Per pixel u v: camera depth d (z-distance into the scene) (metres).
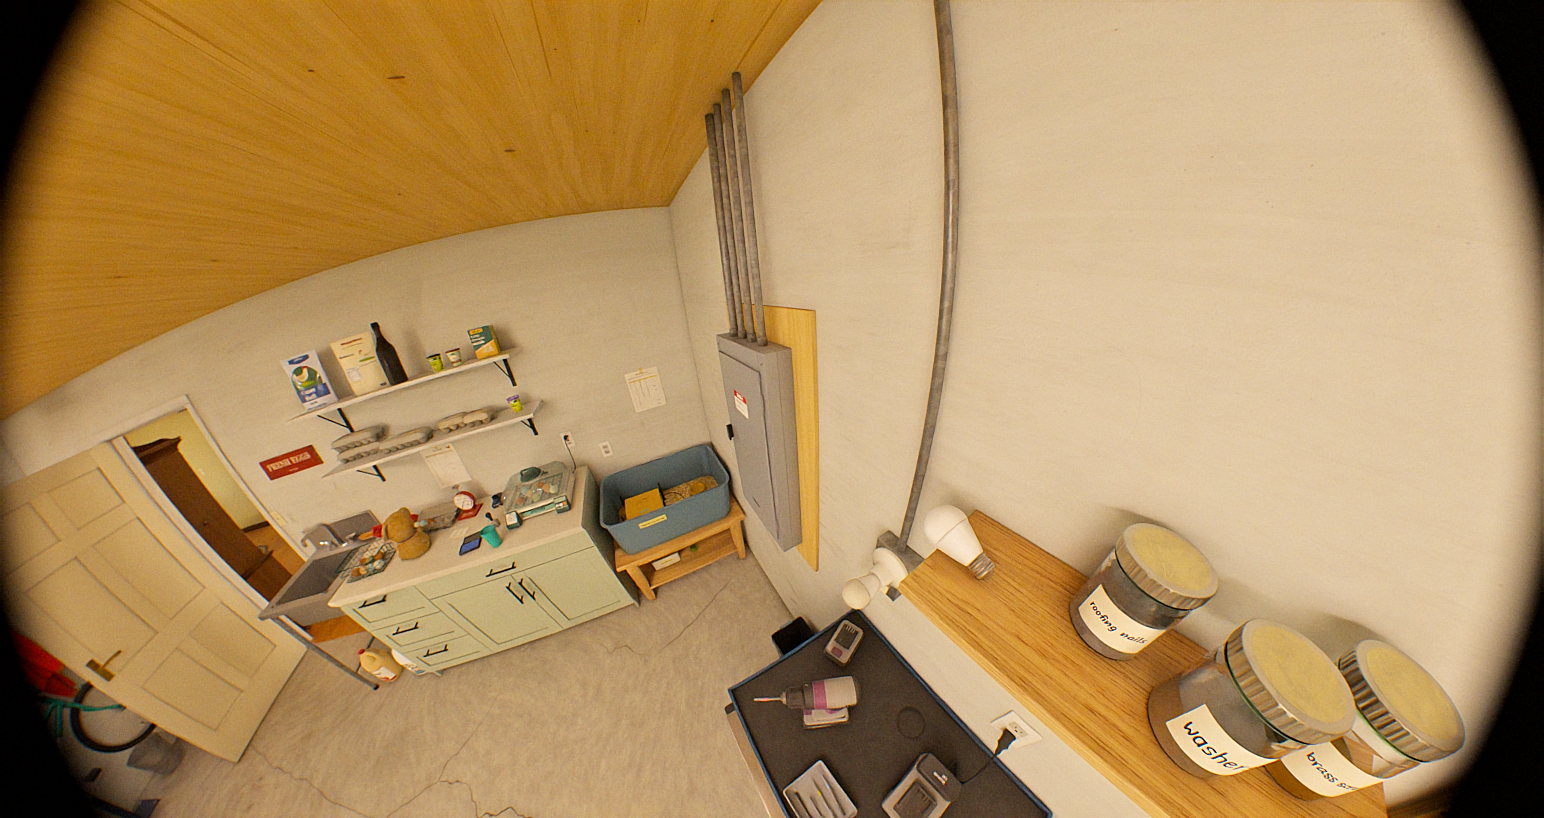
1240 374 0.109
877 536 0.616
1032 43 0.151
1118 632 0.149
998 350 0.301
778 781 0.406
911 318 0.402
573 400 1.581
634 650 1.370
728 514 1.799
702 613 1.604
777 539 0.975
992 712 0.378
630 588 1.621
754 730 0.507
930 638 0.517
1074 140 0.165
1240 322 0.103
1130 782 0.076
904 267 0.385
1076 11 0.111
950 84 0.216
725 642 1.429
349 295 0.795
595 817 0.627
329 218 0.435
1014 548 0.299
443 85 0.282
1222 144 0.080
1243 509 0.109
